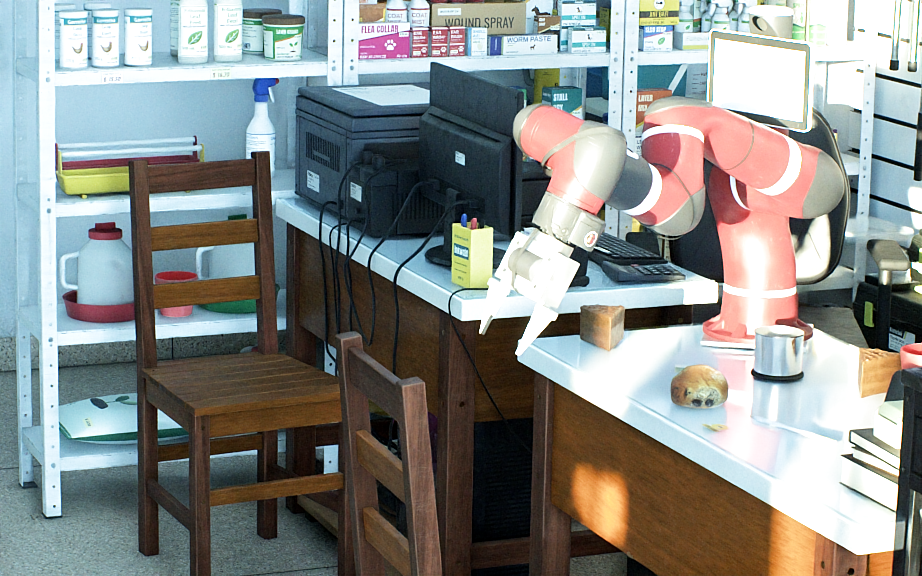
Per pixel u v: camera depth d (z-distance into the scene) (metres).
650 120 4.136
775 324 4.633
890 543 3.602
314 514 5.971
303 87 5.990
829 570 3.668
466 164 5.256
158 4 7.367
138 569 5.655
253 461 6.535
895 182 6.639
